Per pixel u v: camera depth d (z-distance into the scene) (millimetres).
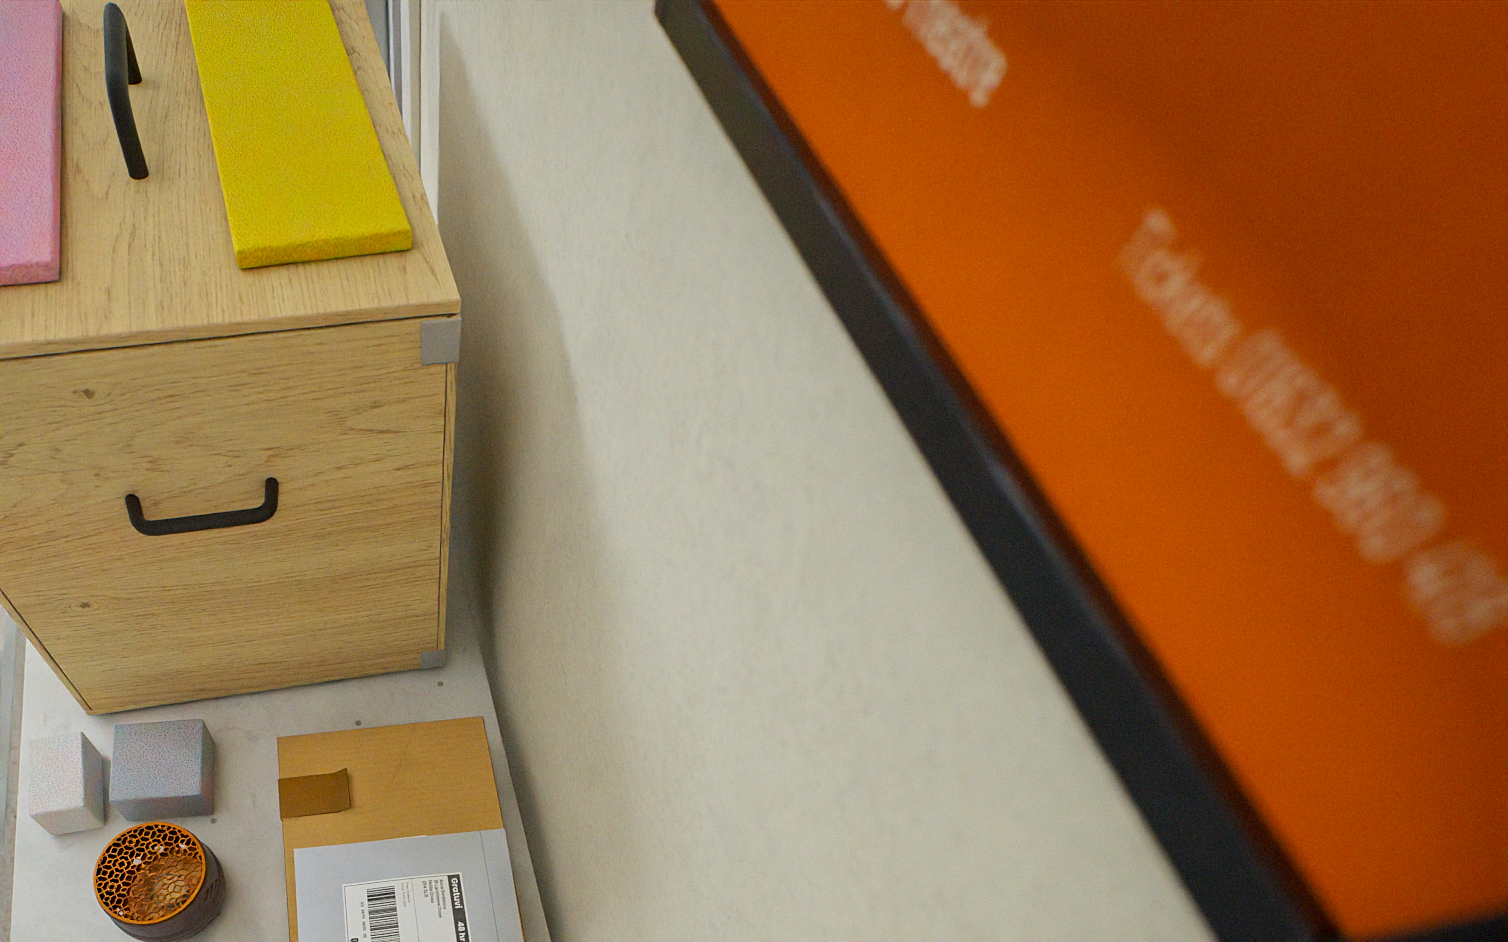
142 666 738
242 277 474
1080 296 152
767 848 328
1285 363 122
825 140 215
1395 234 108
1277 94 118
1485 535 104
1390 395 111
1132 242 142
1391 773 117
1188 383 136
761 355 278
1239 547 132
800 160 218
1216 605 137
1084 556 158
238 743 793
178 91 564
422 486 598
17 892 723
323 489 583
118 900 707
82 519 568
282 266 480
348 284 473
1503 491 102
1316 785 127
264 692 819
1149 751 146
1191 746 140
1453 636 108
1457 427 105
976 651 203
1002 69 161
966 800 215
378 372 504
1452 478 106
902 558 225
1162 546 144
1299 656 126
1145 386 143
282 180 497
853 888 272
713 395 315
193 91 564
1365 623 117
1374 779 119
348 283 474
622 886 532
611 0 351
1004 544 171
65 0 618
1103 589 155
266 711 809
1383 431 112
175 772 721
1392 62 106
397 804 695
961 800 216
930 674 221
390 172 524
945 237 181
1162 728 143
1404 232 107
